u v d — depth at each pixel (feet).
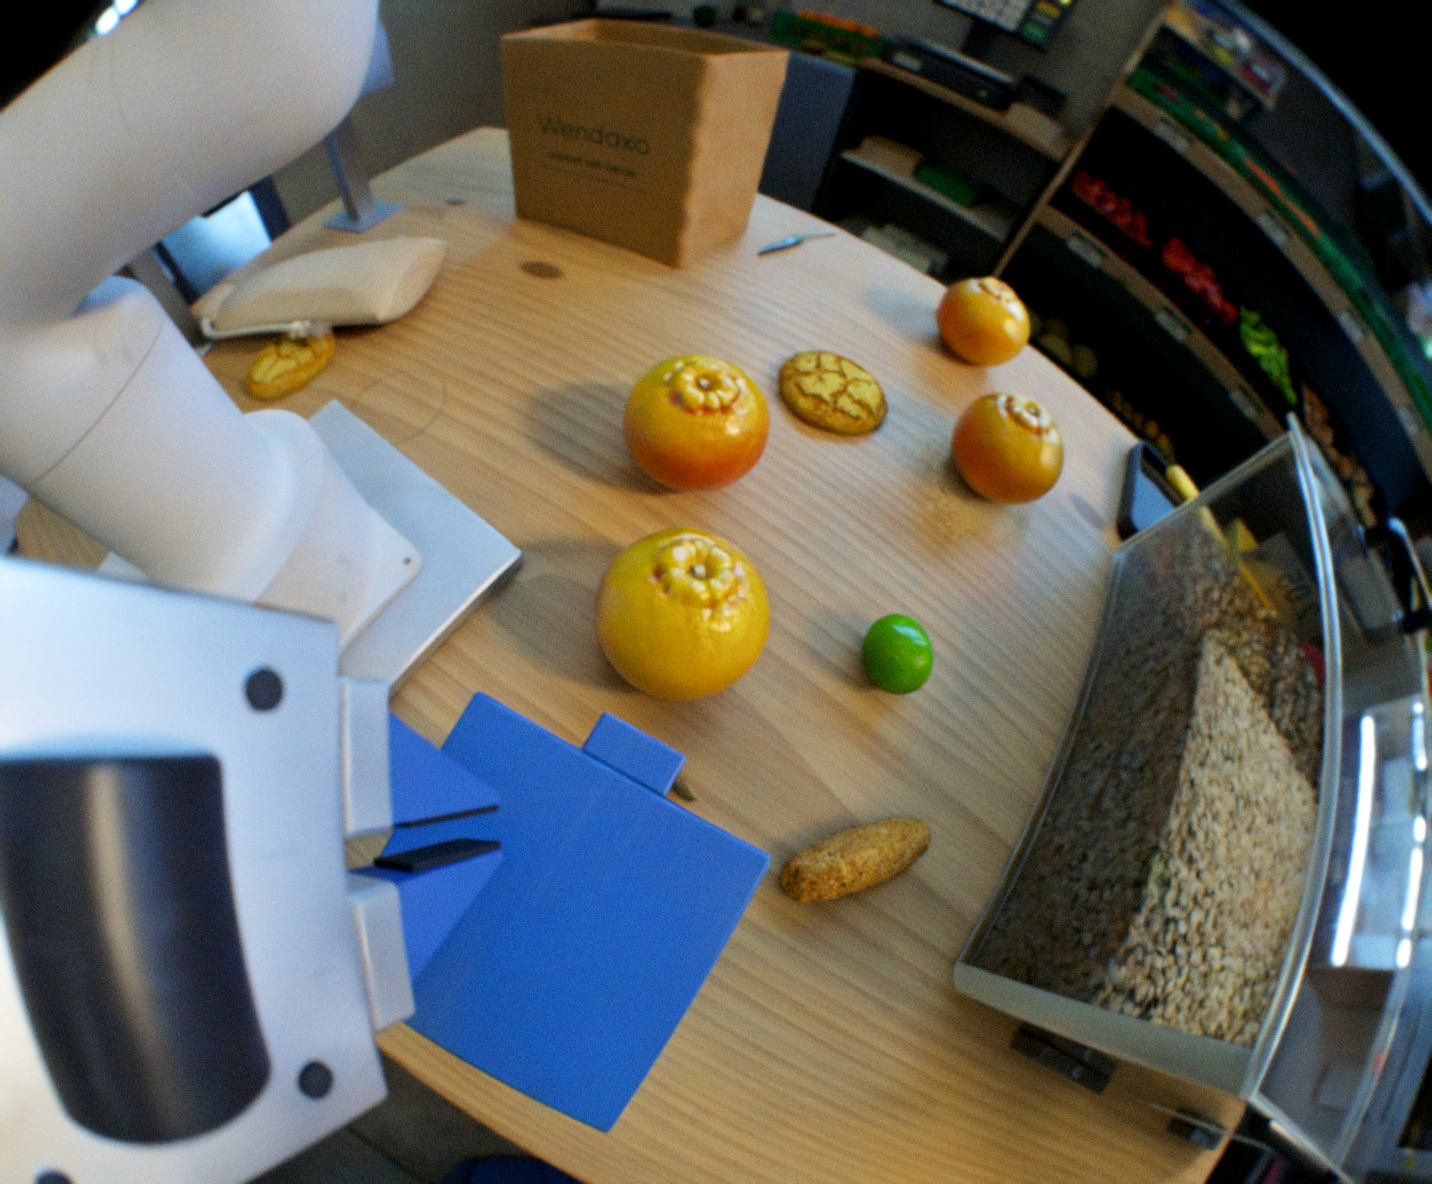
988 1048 0.820
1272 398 2.386
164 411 0.356
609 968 0.467
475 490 0.954
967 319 1.009
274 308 0.890
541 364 1.034
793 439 1.043
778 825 0.877
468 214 1.169
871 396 1.032
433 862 0.337
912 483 1.051
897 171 3.515
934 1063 0.809
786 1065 0.793
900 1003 0.830
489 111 3.767
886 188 4.663
